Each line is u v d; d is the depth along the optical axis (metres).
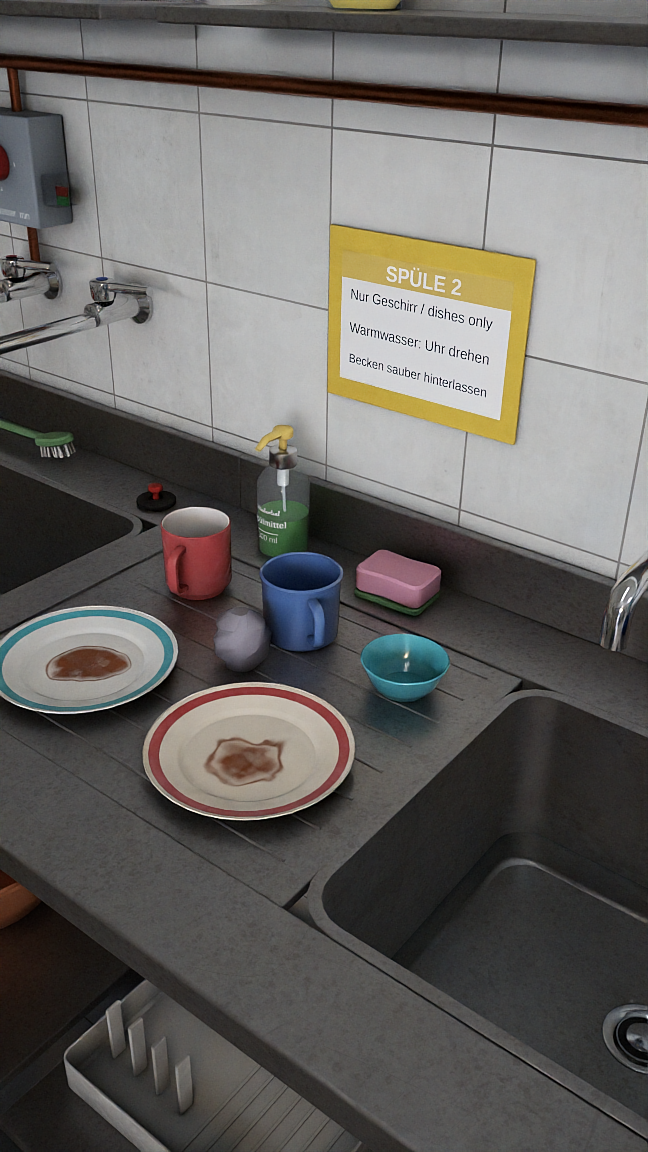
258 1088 1.438
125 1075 1.453
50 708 1.018
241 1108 1.411
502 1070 0.698
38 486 1.510
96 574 1.270
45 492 1.504
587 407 1.061
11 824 0.893
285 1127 1.390
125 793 0.934
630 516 1.079
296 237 1.208
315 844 0.882
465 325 1.105
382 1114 0.669
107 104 1.313
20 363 1.648
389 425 1.231
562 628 1.169
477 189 1.043
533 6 0.939
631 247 0.969
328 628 1.130
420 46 1.021
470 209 1.056
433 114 1.041
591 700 1.060
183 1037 1.506
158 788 0.917
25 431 1.585
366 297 1.171
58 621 1.159
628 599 0.766
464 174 1.045
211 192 1.262
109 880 0.840
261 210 1.225
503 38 0.805
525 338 1.068
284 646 1.132
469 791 1.033
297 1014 0.733
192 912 0.812
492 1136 0.658
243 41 1.148
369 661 1.076
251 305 1.294
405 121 1.063
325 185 1.155
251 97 1.171
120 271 1.419
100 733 1.007
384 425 1.236
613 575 1.119
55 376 1.604
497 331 1.084
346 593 1.239
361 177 1.122
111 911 0.812
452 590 1.248
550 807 1.118
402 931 0.997
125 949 0.797
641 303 0.984
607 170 0.955
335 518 1.325
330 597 1.110
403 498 1.262
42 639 1.134
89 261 1.451
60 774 0.950
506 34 0.802
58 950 1.645
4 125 1.357
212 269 1.311
